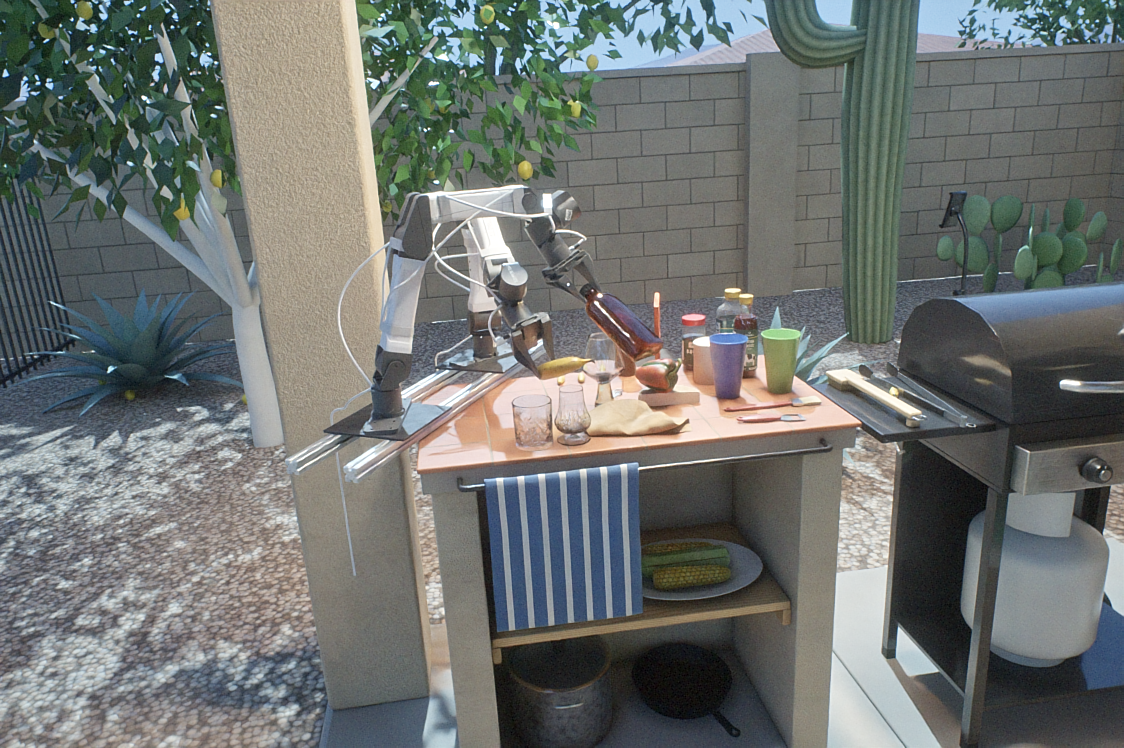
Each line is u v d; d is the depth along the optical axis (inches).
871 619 97.81
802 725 74.13
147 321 206.17
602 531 62.39
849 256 206.19
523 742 78.40
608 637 88.10
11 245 217.83
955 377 72.72
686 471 83.52
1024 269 228.44
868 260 203.20
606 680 76.91
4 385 208.16
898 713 82.50
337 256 73.67
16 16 108.63
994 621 79.15
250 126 69.54
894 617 89.12
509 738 79.02
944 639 85.08
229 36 67.33
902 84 190.57
